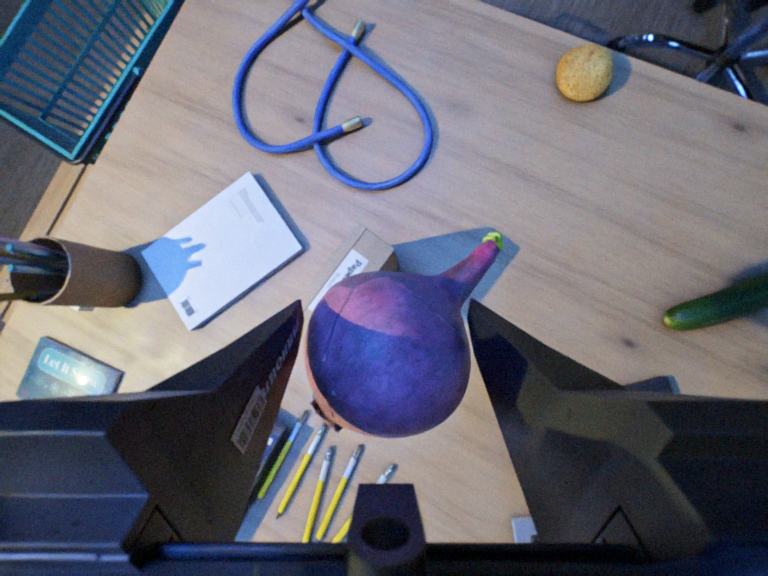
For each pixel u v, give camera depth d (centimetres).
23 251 36.3
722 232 42.0
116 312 50.0
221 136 50.7
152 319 49.3
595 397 6.1
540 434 8.0
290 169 49.0
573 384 7.4
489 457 42.6
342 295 12.1
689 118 43.7
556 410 7.3
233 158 50.2
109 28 144.4
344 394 10.9
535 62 46.5
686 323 38.7
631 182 43.8
